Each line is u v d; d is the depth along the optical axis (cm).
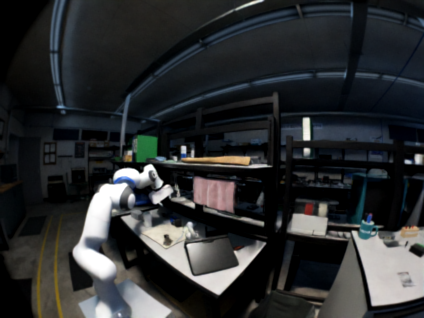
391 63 100.9
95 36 68.6
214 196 78.5
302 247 98.0
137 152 136.7
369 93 210.7
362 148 69.7
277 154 97.1
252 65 203.8
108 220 40.8
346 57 136.9
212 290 48.5
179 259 67.9
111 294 29.4
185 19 99.6
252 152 496.3
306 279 128.2
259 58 183.4
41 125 149.3
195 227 111.8
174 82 248.8
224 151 541.3
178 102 358.8
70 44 50.0
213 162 87.6
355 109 313.1
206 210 155.5
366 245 51.1
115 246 152.7
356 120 325.1
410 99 153.6
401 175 54.6
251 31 126.8
